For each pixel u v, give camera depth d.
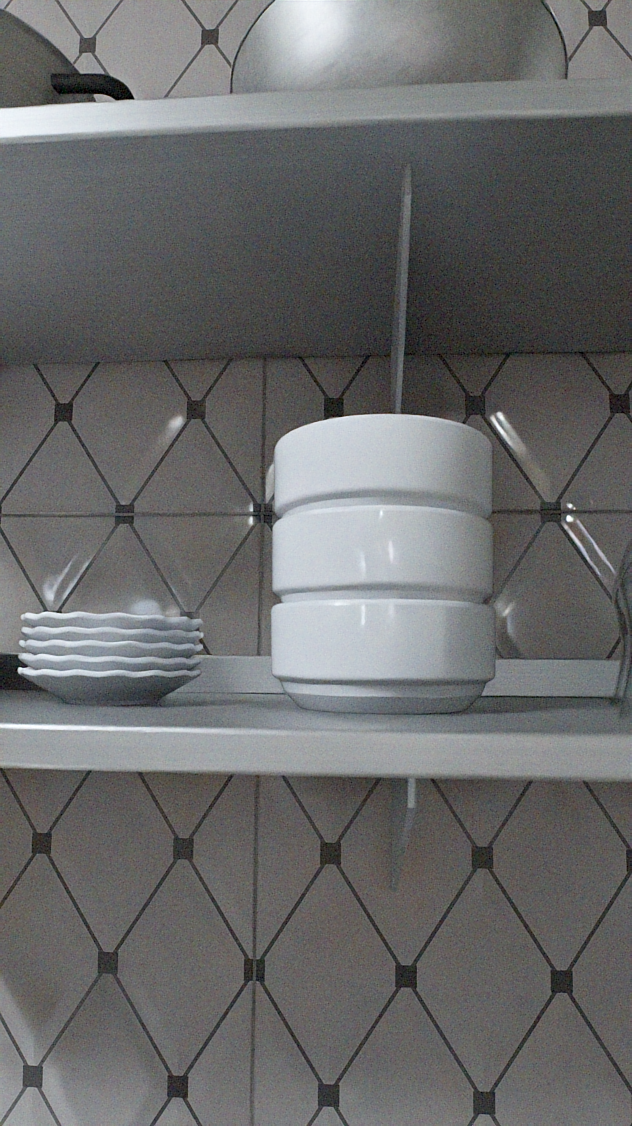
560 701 0.497
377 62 0.375
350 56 0.377
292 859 0.554
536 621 0.562
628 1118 0.514
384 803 0.554
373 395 0.594
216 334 0.557
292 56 0.393
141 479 0.600
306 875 0.552
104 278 0.474
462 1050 0.529
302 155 0.354
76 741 0.306
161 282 0.479
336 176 0.370
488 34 0.376
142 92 0.644
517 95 0.326
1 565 0.600
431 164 0.360
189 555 0.589
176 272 0.466
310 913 0.549
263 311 0.519
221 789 0.565
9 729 0.309
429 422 0.380
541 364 0.586
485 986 0.533
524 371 0.587
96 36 0.655
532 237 0.422
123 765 0.303
